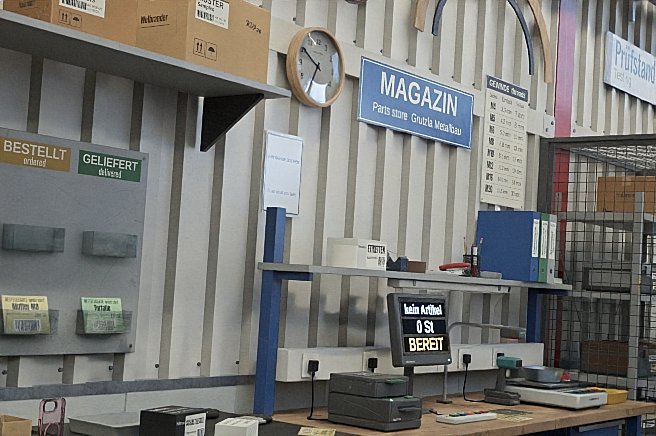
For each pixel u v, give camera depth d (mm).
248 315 3679
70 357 3072
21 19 2555
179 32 3019
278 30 3770
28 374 2943
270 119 3747
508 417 3946
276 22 3761
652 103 6613
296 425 3245
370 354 3951
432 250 4614
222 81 3155
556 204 5400
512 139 5173
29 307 2908
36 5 2720
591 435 4415
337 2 4053
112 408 3178
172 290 3383
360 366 3916
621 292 5299
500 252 4790
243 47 3211
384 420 3361
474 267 4520
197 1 3037
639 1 6498
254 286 3687
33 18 2583
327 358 3756
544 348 5304
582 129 5824
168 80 3194
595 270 5365
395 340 3793
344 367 3837
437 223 4705
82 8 2751
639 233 5119
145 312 3327
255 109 3730
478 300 5002
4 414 2686
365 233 4268
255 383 3597
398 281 3963
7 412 2886
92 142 3113
